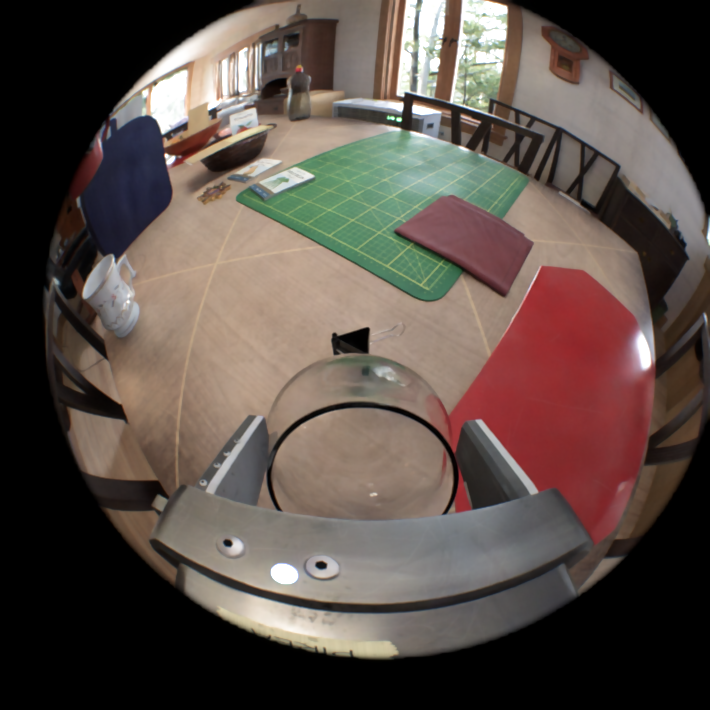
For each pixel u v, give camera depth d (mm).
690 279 876
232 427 223
